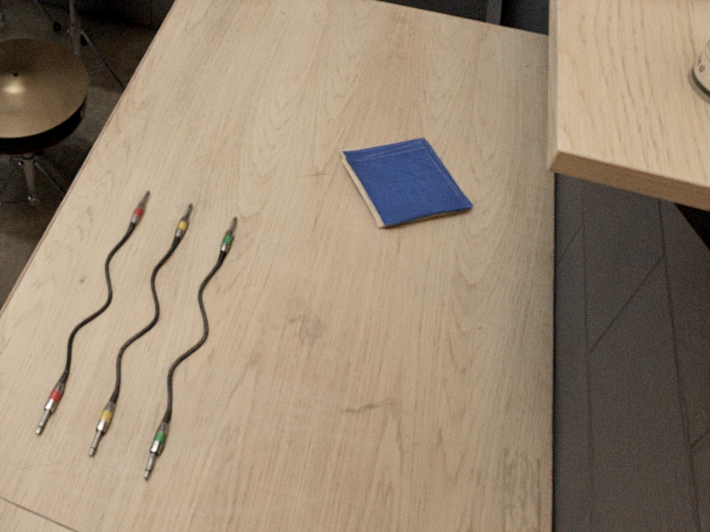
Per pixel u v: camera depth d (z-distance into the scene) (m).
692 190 0.442
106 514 0.906
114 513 0.907
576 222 1.083
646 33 0.530
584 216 1.056
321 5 1.573
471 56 1.451
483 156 1.277
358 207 1.210
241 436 0.965
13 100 1.935
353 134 1.320
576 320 0.984
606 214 0.973
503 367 1.019
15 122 1.893
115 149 1.312
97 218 1.210
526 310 1.076
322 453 0.948
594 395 0.865
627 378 0.792
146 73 1.444
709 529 0.584
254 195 1.233
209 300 1.102
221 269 1.138
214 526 0.894
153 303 1.101
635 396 0.764
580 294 0.993
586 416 0.873
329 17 1.545
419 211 1.179
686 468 0.638
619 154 0.454
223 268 1.139
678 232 0.761
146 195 1.228
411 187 1.224
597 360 0.882
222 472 0.936
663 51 0.516
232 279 1.125
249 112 1.364
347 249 1.156
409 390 1.001
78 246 1.174
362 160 1.266
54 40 2.932
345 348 1.044
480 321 1.066
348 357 1.035
